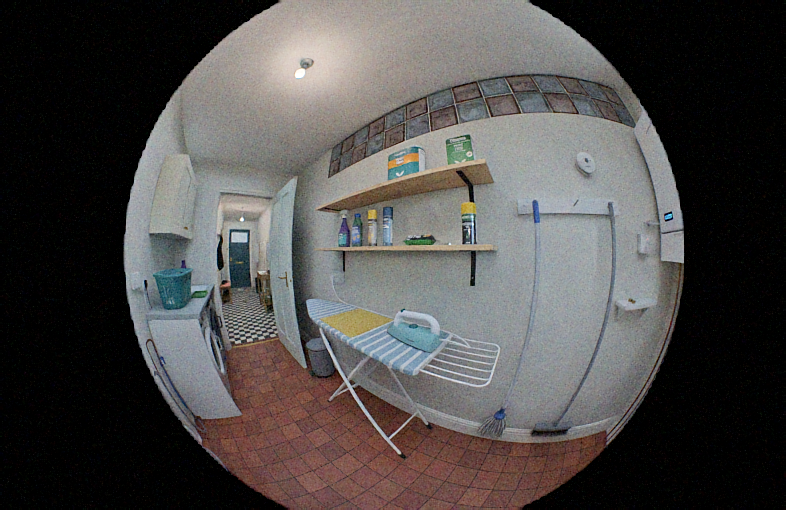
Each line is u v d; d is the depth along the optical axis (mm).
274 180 1853
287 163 1710
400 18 254
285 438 493
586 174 424
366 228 1218
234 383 766
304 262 1877
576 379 407
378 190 901
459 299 837
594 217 435
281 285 1561
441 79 732
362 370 1309
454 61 556
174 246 676
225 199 2258
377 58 557
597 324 401
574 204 475
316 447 521
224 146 888
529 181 620
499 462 364
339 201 1074
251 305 2962
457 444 630
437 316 907
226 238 3830
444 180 752
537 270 568
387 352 625
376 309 1173
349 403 1064
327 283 1552
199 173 879
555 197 553
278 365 1349
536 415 491
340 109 1007
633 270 276
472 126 753
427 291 943
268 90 559
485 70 573
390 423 882
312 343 1408
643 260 222
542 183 584
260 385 935
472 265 796
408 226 1012
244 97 491
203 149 701
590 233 455
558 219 553
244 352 1324
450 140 691
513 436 517
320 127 1190
